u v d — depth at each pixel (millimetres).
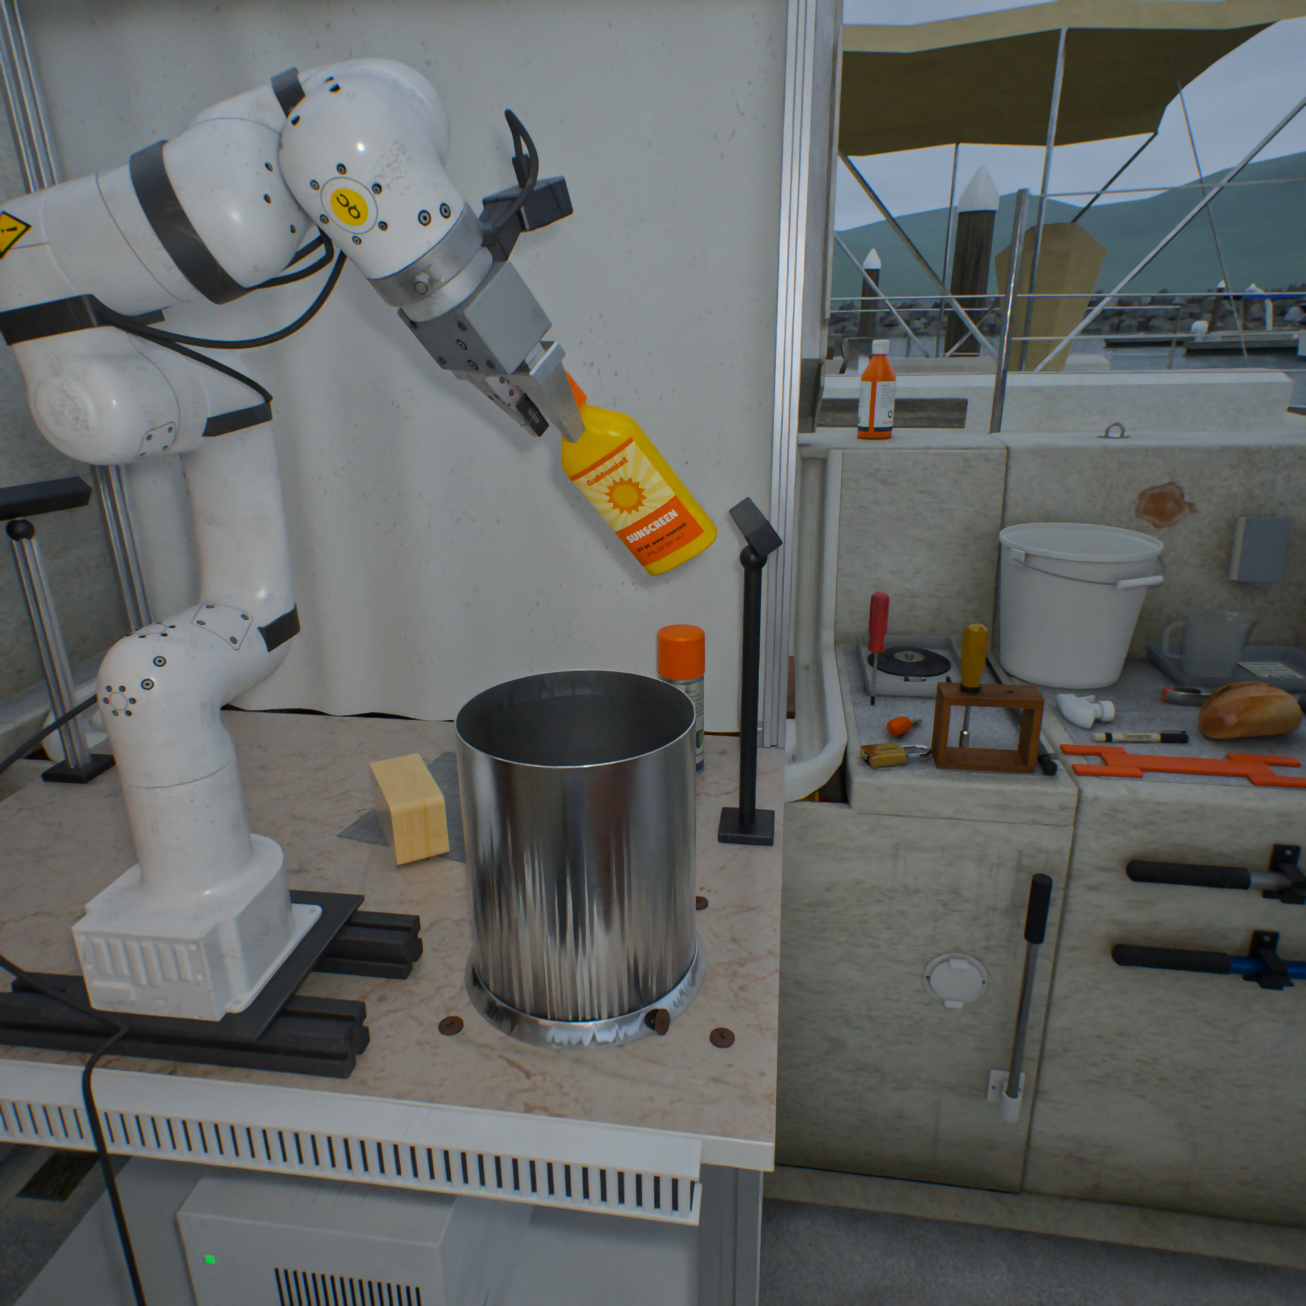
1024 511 1791
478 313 563
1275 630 1766
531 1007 732
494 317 572
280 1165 681
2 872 977
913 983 1437
